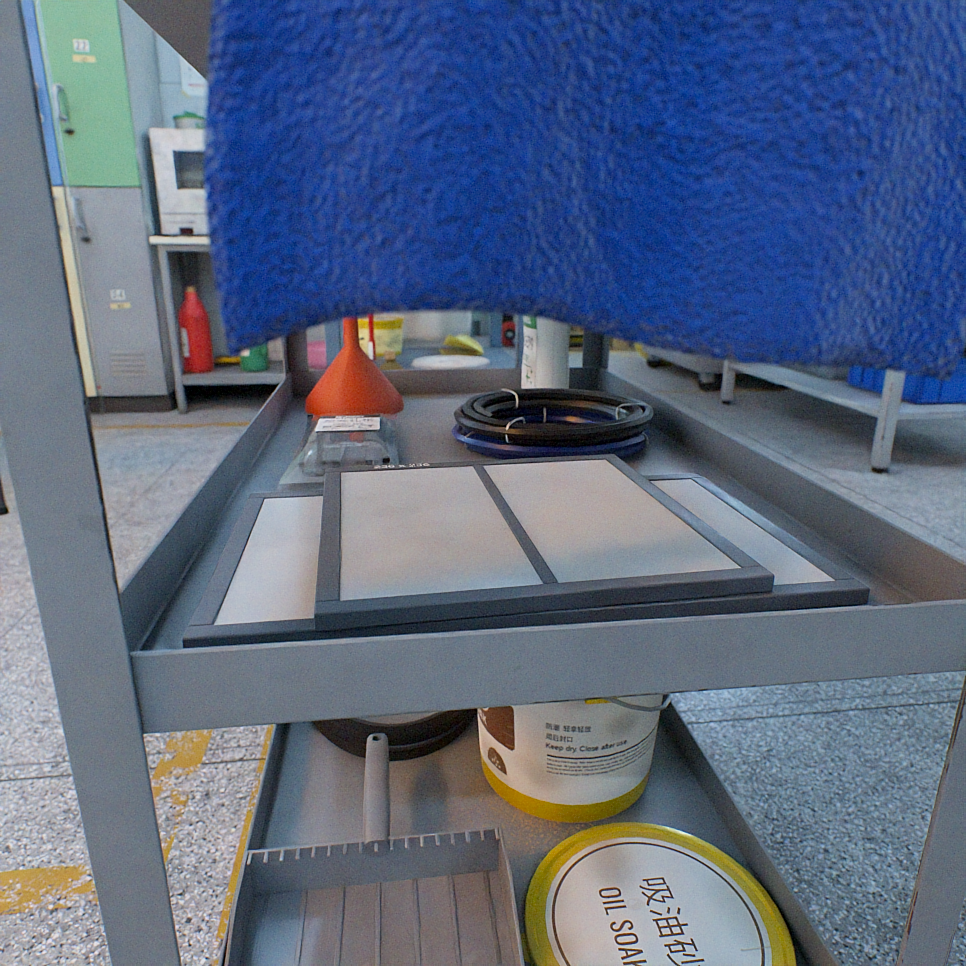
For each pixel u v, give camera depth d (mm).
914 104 176
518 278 179
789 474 534
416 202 164
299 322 183
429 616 340
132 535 1796
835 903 789
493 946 542
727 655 324
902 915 775
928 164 184
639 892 581
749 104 174
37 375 246
